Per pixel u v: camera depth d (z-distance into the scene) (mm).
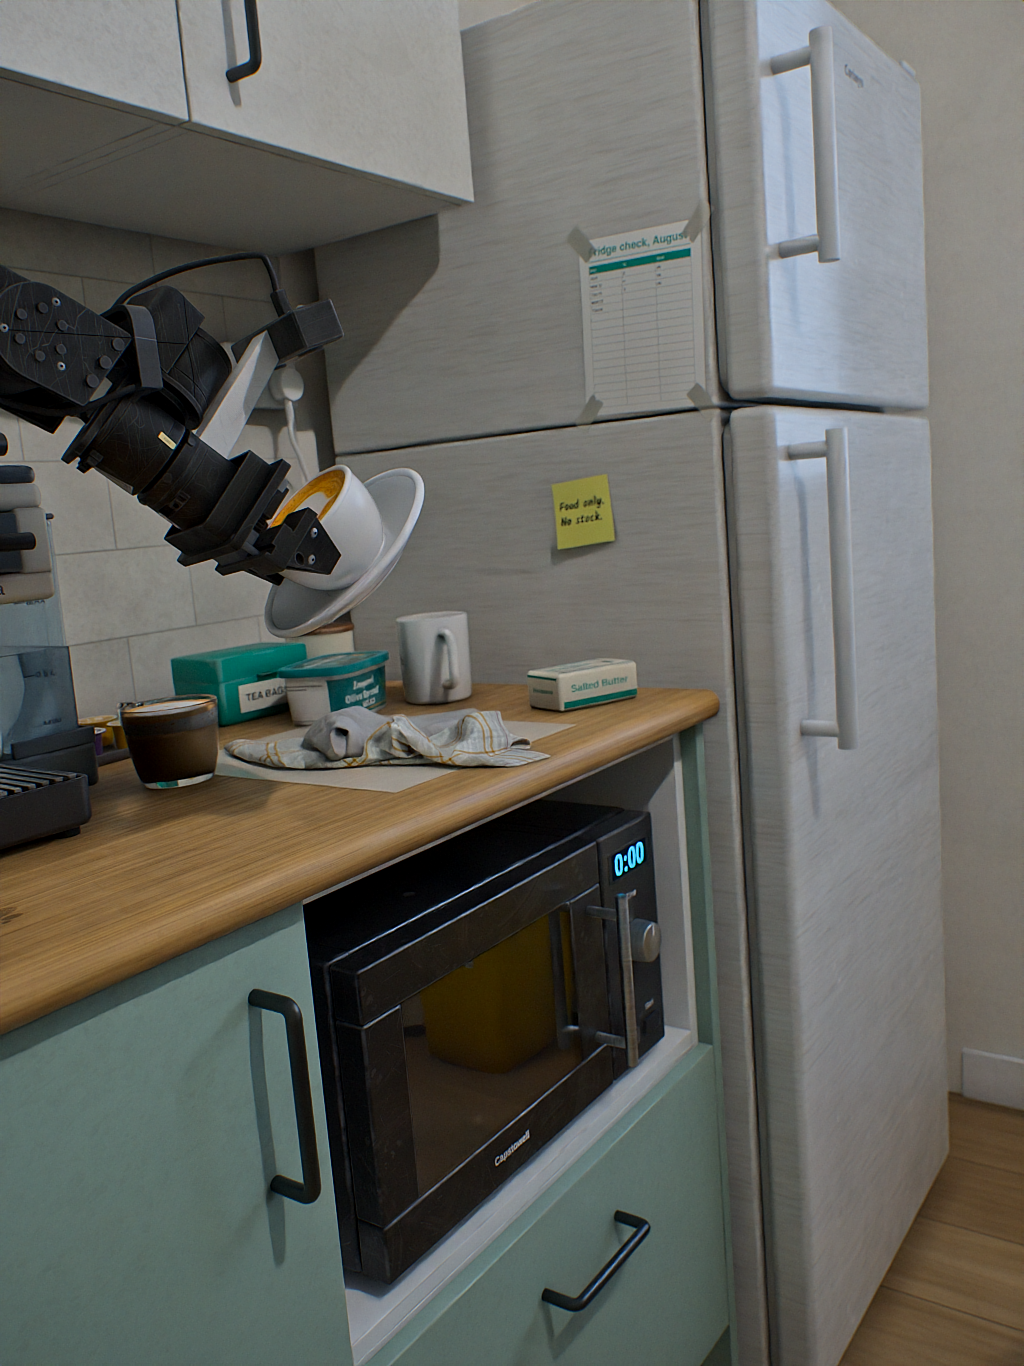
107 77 912
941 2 1802
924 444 1631
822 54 1125
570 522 1333
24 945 610
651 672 1307
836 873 1358
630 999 1087
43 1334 606
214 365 754
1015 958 1976
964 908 2013
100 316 690
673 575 1271
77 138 999
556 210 1281
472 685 1404
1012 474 1854
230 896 685
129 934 628
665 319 1224
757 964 1303
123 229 1300
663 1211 1192
